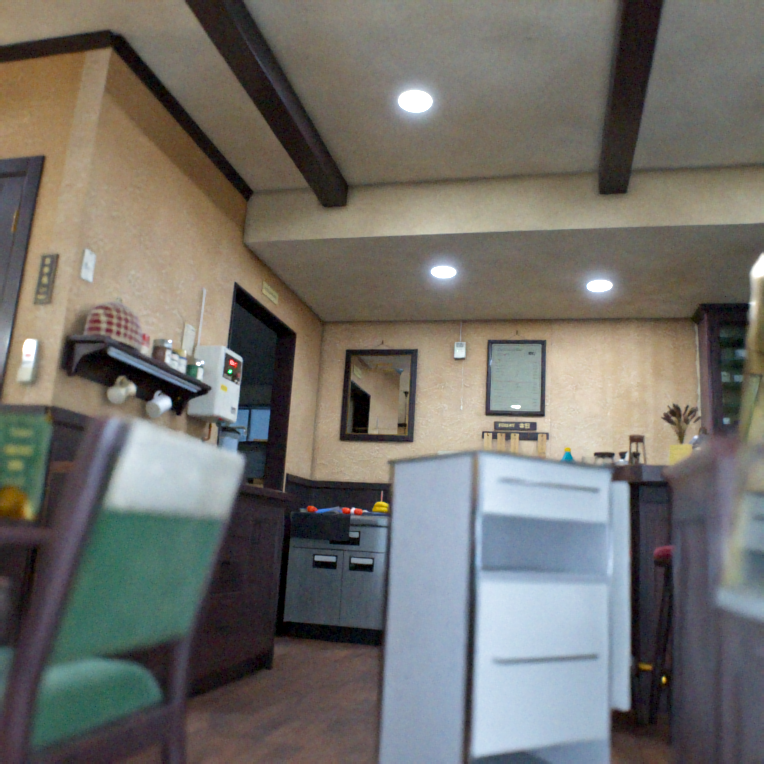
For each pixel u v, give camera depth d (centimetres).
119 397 282.6
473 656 152.3
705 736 120.9
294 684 313.3
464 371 524.6
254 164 387.0
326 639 451.3
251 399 855.4
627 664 178.6
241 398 858.7
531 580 164.0
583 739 164.6
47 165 280.0
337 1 263.2
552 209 374.5
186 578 124.4
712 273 415.5
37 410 253.0
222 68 306.2
